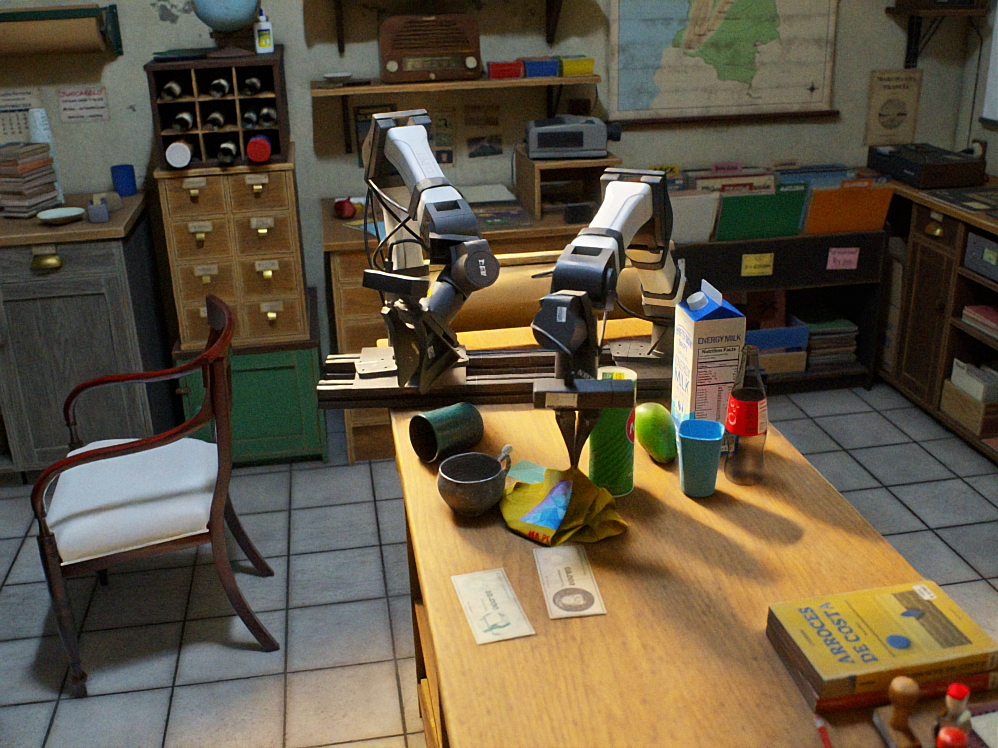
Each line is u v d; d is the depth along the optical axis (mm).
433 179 1569
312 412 3583
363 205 3795
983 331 3503
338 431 3909
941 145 4294
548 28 3792
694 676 1102
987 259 3426
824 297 4430
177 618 2813
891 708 1015
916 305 3876
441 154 3942
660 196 1481
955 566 2947
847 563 1296
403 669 2591
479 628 1190
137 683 2558
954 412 3697
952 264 3607
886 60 4111
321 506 3377
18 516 3356
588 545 1354
